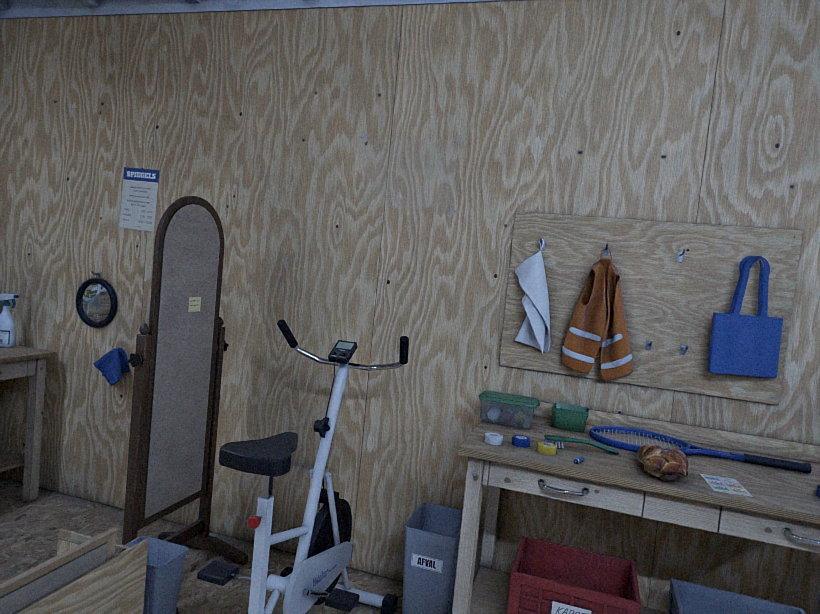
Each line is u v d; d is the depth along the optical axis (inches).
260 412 108.93
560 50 91.10
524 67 92.79
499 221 94.75
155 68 113.18
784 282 82.82
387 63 99.42
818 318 82.17
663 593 89.35
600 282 88.16
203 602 90.65
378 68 99.92
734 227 84.43
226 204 109.58
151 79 113.53
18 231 124.68
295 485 107.28
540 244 90.86
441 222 97.58
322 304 104.48
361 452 103.38
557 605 75.31
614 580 84.05
